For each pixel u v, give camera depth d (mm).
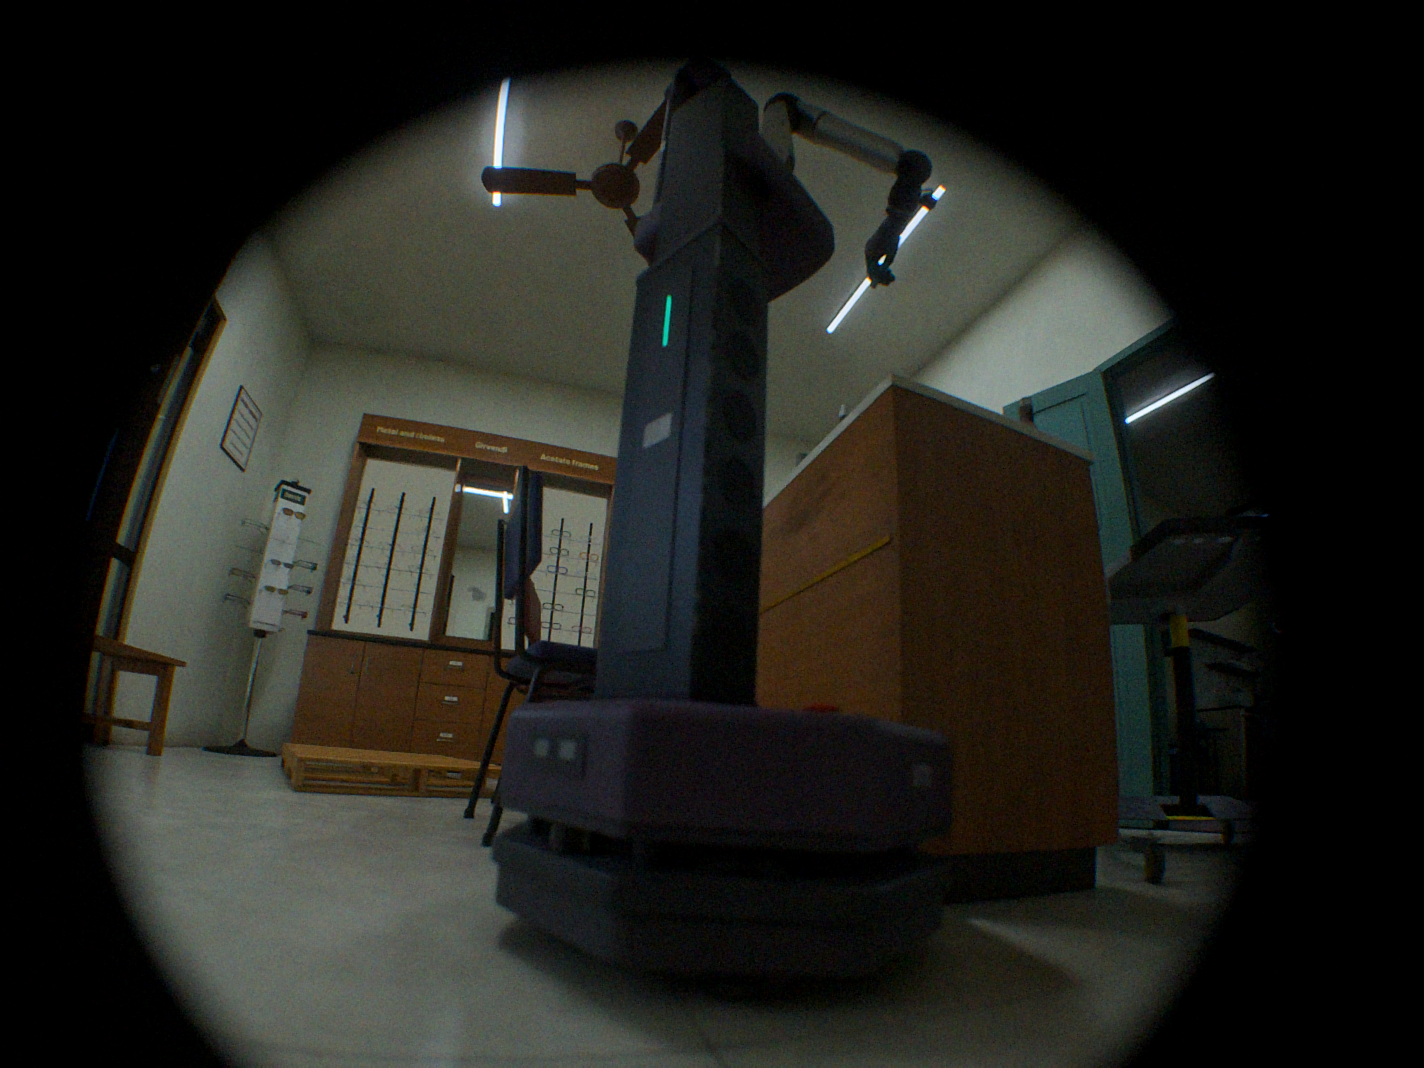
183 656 2641
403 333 3539
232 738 3098
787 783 432
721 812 427
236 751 2678
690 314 644
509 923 591
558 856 478
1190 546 1019
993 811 819
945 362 3358
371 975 411
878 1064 335
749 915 412
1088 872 878
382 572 3471
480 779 1408
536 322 3444
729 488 602
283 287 2935
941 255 2670
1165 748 1925
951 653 840
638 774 432
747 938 416
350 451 3565
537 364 3870
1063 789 872
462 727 3199
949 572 864
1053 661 907
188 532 2542
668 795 429
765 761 435
